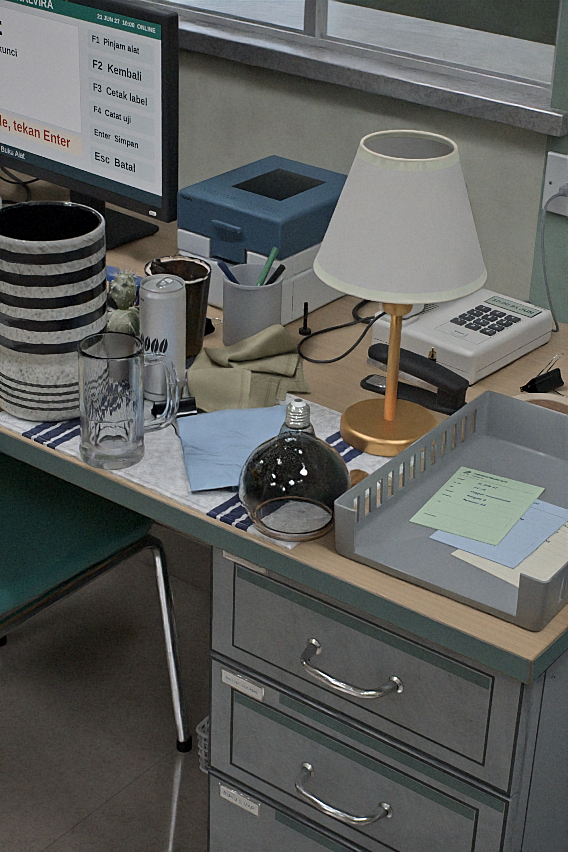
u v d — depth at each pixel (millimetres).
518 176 2251
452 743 1707
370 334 2223
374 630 1716
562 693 1707
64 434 1926
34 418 1942
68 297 1873
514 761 1661
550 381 2072
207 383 2042
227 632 1865
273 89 2461
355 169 1777
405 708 1731
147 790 2482
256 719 1891
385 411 1935
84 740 2584
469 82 2280
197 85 2551
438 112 2293
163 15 2178
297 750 1866
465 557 1707
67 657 2781
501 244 2310
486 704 1656
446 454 1882
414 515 1780
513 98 2215
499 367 2123
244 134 2529
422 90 2273
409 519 1776
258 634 1833
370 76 2318
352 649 1748
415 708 1722
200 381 2044
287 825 1927
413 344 2120
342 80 2351
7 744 2568
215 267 2252
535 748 1690
